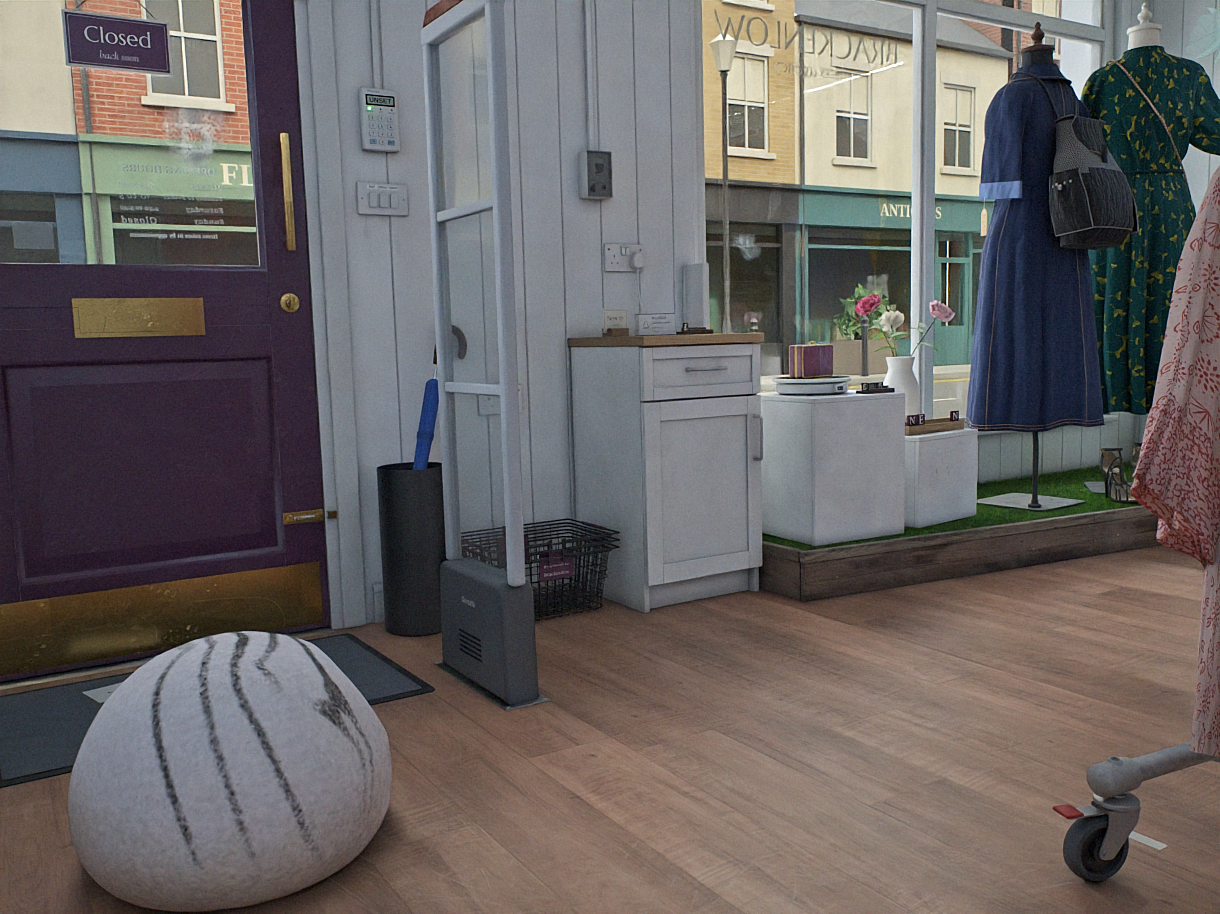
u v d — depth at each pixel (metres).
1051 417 3.618
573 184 3.250
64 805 1.866
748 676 2.460
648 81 3.361
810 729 2.123
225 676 1.547
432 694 2.396
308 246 2.838
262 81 2.739
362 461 2.971
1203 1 4.511
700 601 3.160
